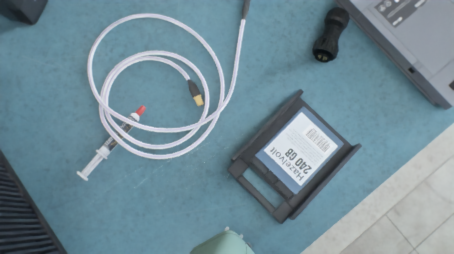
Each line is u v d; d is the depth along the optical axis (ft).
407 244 4.394
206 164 1.728
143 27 1.861
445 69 1.746
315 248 1.669
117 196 1.689
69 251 1.636
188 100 1.789
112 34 1.850
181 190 1.701
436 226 4.444
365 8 1.803
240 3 1.901
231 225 1.675
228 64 1.832
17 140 1.731
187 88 1.802
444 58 1.758
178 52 1.839
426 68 1.746
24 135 1.736
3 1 1.632
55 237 1.623
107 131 1.749
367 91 1.820
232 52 1.845
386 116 1.796
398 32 1.780
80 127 1.750
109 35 1.848
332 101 1.805
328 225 1.685
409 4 1.811
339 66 1.843
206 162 1.730
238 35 1.865
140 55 1.816
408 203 4.492
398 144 1.769
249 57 1.842
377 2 1.810
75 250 1.638
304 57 1.849
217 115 1.760
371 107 1.804
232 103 1.791
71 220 1.663
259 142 1.732
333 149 1.714
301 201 1.679
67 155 1.722
